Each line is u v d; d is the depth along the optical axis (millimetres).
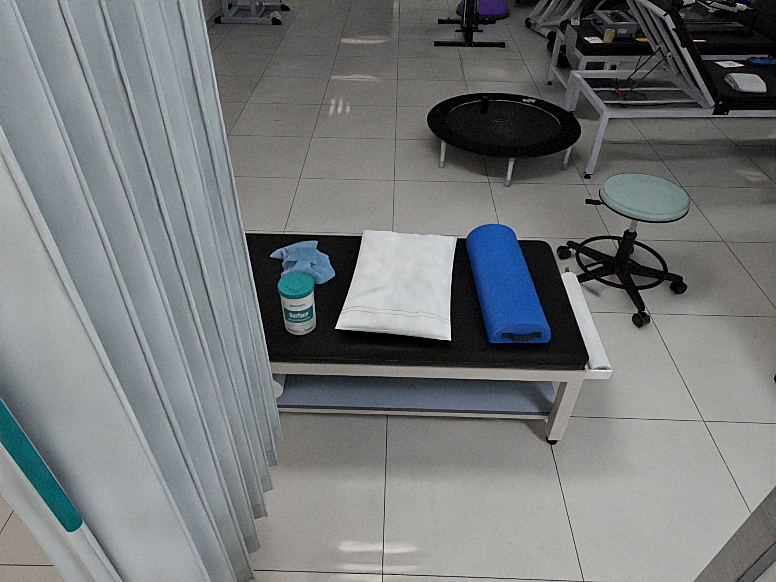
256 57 5279
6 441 609
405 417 2102
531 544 1739
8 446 614
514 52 5483
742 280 2764
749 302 2637
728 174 3601
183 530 890
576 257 2660
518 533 1765
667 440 2040
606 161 3727
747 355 2373
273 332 1781
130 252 724
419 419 2096
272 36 5795
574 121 3658
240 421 1226
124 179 662
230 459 1174
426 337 1716
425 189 3419
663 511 1830
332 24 6165
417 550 1720
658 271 2632
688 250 2954
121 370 744
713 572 892
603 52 4007
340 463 1948
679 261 2878
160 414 816
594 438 2041
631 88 3459
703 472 1942
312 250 1992
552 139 3439
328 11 6579
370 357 1731
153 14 765
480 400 2012
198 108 933
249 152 3771
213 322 1031
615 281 2746
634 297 2503
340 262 2071
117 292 669
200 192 944
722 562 869
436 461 1959
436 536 1754
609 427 2080
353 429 2058
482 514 1812
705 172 3619
